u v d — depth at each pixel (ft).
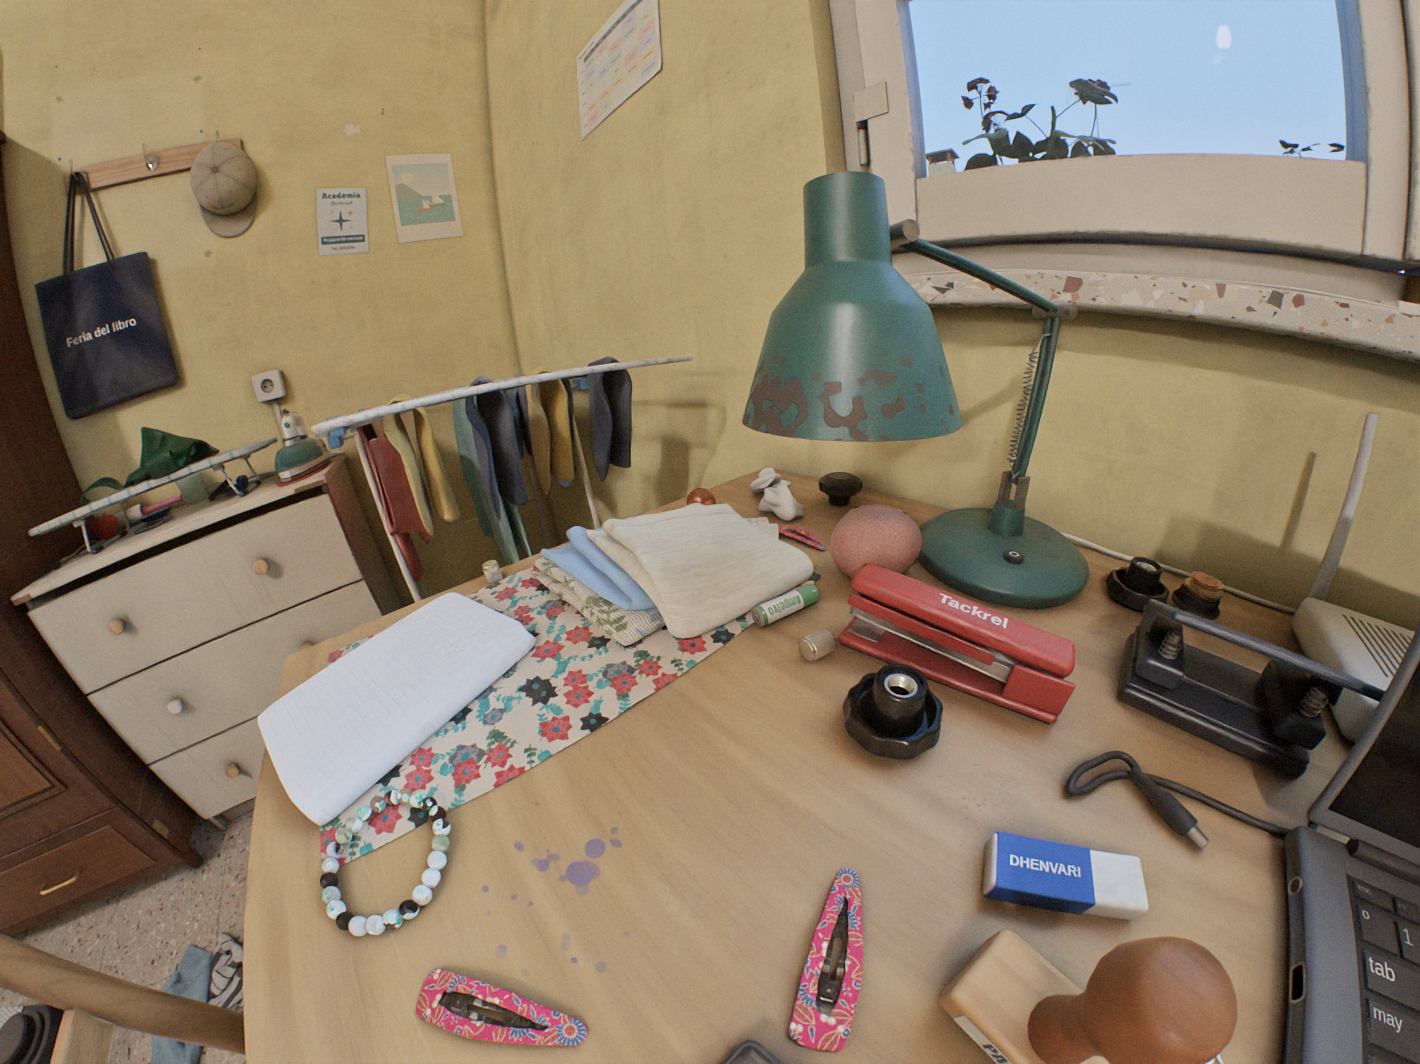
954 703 0.604
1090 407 0.919
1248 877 0.206
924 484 1.431
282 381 2.686
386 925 0.303
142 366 1.712
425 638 0.767
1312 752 0.277
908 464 1.455
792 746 0.578
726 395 2.060
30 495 0.999
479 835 0.450
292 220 2.300
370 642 0.759
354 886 0.349
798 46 1.026
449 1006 0.242
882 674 0.569
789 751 0.570
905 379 0.523
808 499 1.511
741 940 0.335
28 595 0.828
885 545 0.853
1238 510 0.660
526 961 0.307
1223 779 0.327
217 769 1.865
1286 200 0.357
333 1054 0.166
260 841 0.366
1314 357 0.417
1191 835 0.279
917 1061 0.196
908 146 1.027
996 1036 0.174
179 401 2.082
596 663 0.775
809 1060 0.216
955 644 0.614
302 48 1.624
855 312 0.517
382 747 0.523
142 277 1.499
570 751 0.592
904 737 0.507
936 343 0.549
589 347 2.962
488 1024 0.231
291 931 0.270
